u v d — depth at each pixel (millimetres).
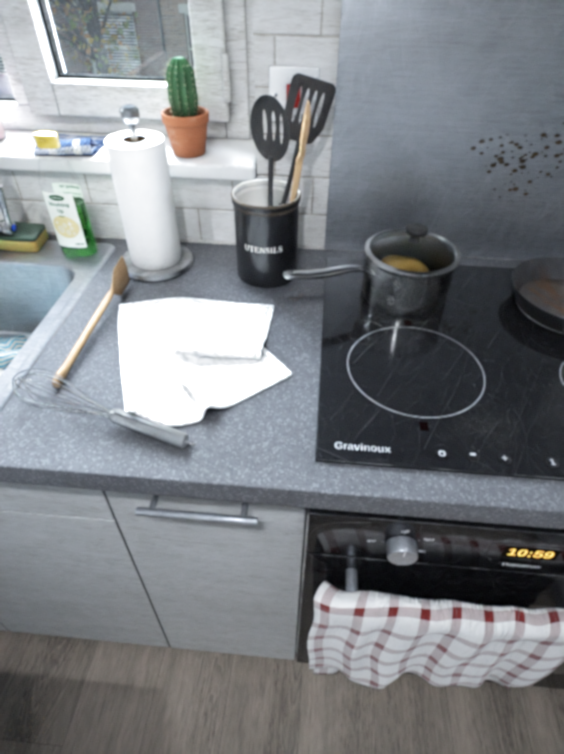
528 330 832
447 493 600
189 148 932
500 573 693
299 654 997
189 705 1210
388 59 797
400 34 773
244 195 898
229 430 670
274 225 841
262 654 1141
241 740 1160
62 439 655
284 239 868
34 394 701
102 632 1135
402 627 679
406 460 629
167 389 721
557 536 616
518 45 769
